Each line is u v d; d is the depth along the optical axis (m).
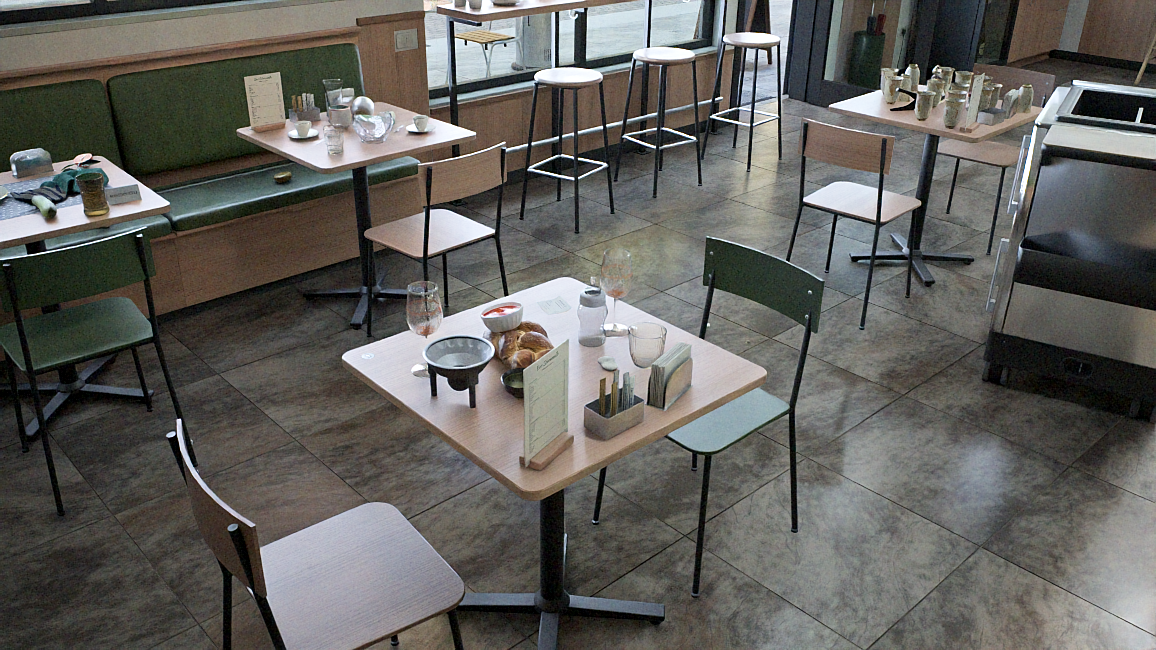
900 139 6.593
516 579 2.664
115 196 3.132
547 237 4.930
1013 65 8.640
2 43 3.696
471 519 2.896
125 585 2.629
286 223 4.220
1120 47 8.658
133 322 3.042
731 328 4.036
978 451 3.241
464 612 2.549
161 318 4.023
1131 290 3.115
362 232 4.080
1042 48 8.765
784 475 3.109
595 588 2.635
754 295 2.722
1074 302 3.332
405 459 3.170
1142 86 8.080
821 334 3.994
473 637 2.470
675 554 2.763
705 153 6.262
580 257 4.701
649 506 2.959
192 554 2.745
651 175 5.846
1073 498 3.014
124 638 2.457
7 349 2.877
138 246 2.769
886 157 3.743
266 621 1.704
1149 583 2.672
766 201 5.447
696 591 2.598
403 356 2.236
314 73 4.544
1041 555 2.773
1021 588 2.650
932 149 4.408
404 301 4.241
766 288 2.682
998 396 3.562
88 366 3.616
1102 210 3.179
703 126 6.681
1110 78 8.341
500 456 1.880
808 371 3.716
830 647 2.451
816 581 2.668
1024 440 3.303
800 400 3.525
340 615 1.911
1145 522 2.911
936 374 3.712
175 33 4.113
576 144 4.829
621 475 3.102
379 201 4.509
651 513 2.929
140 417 3.383
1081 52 8.908
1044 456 3.218
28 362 2.723
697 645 2.453
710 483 3.067
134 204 3.130
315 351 3.825
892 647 2.452
